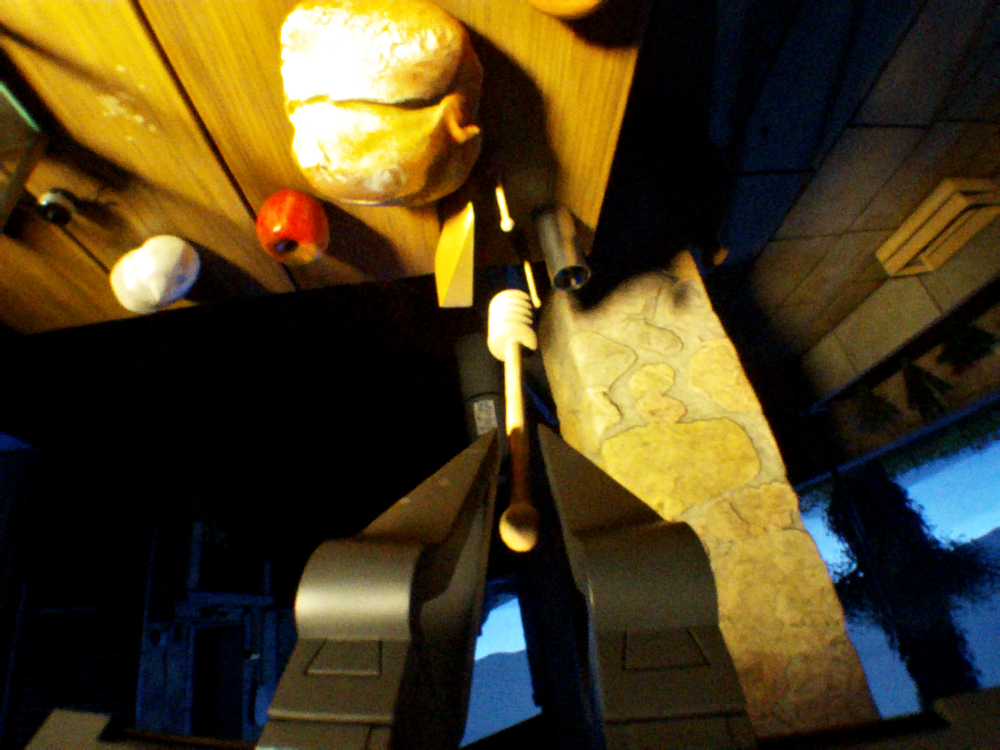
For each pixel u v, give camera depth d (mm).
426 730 70
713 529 755
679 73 1194
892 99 1349
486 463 122
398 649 66
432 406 2852
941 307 2124
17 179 320
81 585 2138
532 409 3194
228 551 3795
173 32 322
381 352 2199
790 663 659
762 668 653
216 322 1768
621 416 853
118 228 469
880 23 1112
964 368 2340
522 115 452
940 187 1760
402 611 68
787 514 770
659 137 1333
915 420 2926
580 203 575
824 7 1063
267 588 3852
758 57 1178
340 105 328
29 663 1898
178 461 2925
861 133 1469
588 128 479
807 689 637
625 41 400
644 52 1134
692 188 1251
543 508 3107
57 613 2037
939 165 1660
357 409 2702
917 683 12115
